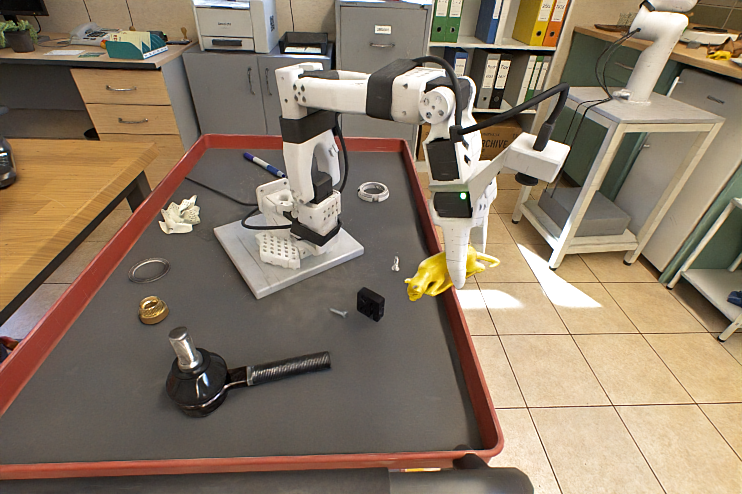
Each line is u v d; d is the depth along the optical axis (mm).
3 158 663
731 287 1552
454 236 318
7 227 534
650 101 1488
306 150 387
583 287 1685
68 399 351
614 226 1738
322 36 2224
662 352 1408
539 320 1512
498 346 1399
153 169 2059
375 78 299
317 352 405
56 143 773
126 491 173
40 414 339
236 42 1878
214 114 2091
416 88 282
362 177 745
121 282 479
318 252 469
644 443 1128
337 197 448
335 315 449
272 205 489
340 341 418
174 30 2250
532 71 2202
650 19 1351
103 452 315
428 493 180
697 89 1548
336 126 416
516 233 2013
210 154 803
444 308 466
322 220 438
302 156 385
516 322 1499
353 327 435
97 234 1852
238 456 317
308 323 437
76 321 425
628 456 1095
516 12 2246
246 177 725
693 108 1467
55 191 619
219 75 1966
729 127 1417
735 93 1396
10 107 2411
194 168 747
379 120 2035
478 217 307
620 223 1731
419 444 331
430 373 390
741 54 1633
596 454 1096
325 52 1978
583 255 1879
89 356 389
